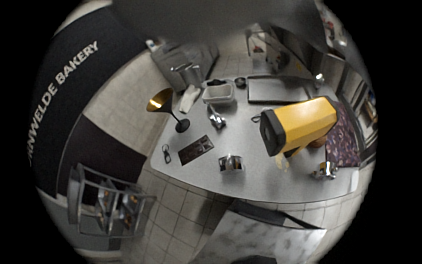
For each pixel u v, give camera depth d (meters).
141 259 0.468
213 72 2.137
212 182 0.276
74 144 0.513
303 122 0.095
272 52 1.118
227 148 0.317
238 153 0.295
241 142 0.310
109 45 0.659
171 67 1.438
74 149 0.509
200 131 0.395
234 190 0.241
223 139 0.340
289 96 0.317
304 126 0.093
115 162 0.979
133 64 1.081
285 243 0.120
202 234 0.653
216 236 0.235
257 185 0.224
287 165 0.214
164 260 0.483
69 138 0.455
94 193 0.632
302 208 0.440
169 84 1.786
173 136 0.436
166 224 0.798
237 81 0.467
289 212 0.489
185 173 0.322
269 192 0.200
